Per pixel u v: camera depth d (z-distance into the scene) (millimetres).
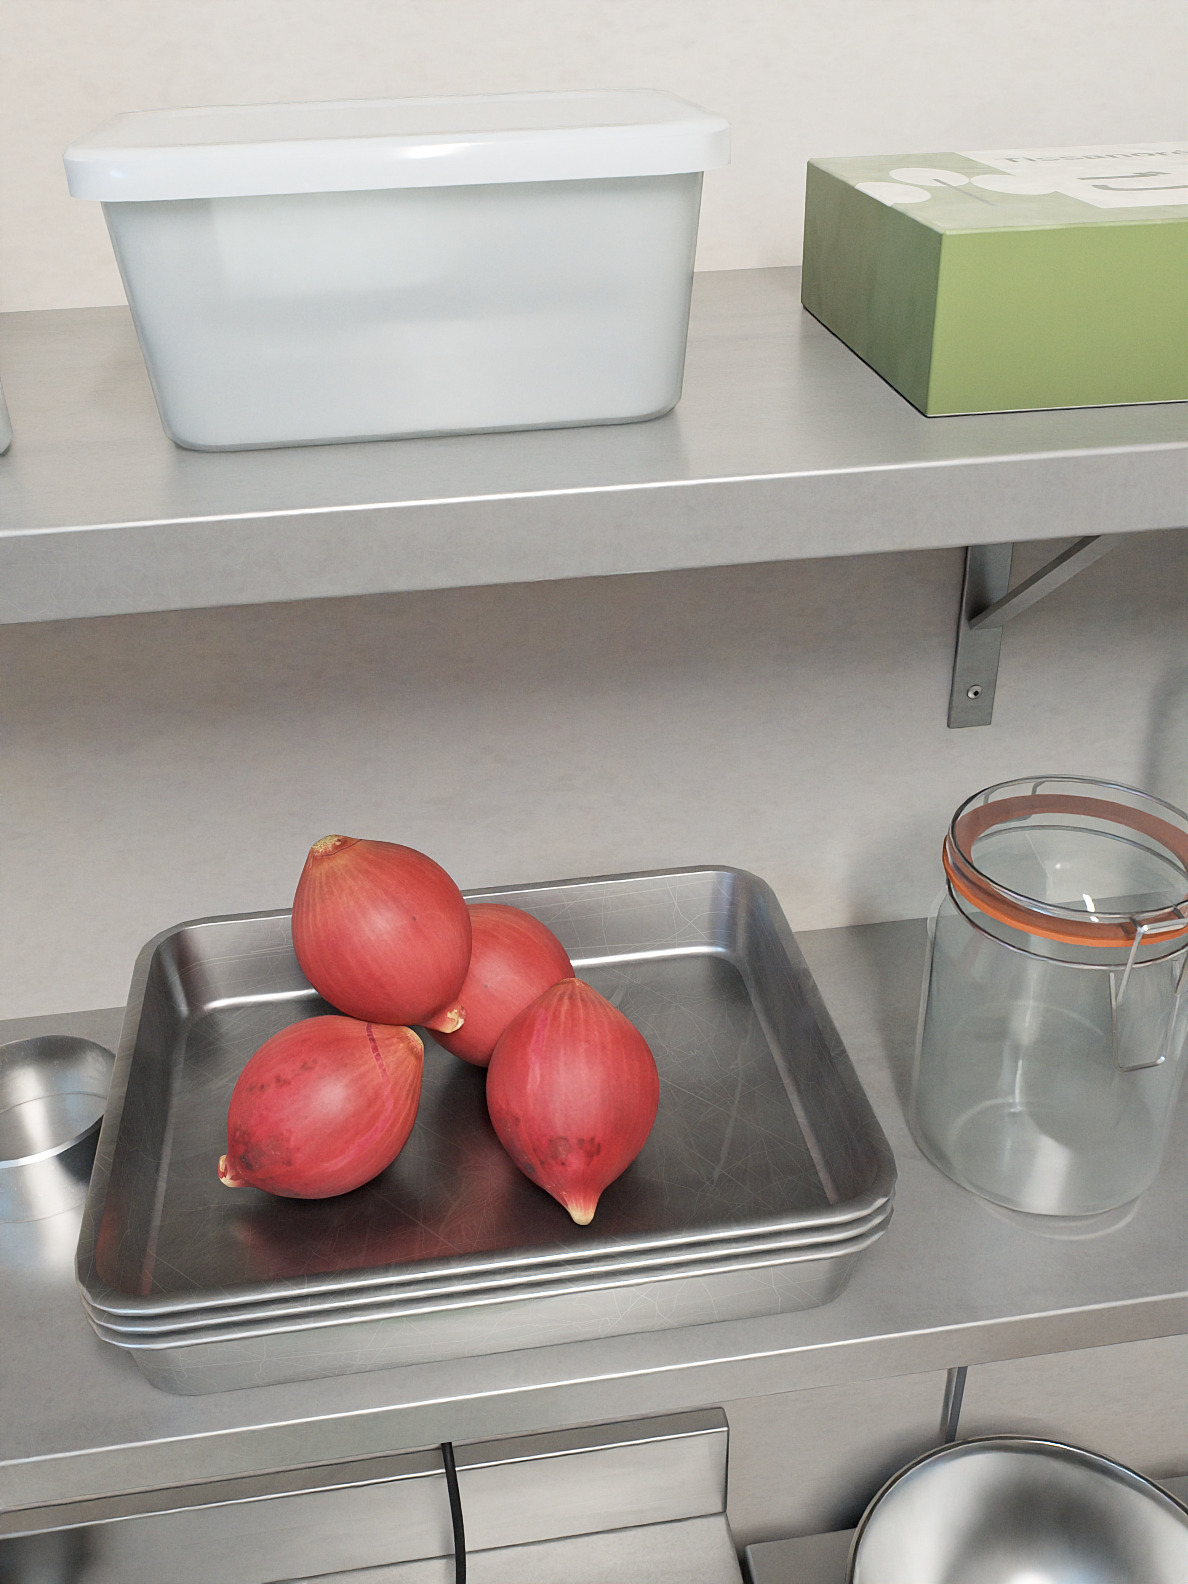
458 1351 539
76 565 355
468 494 362
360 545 363
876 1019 708
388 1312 509
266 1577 952
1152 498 389
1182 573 700
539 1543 976
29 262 558
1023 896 533
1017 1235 589
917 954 752
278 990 704
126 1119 578
